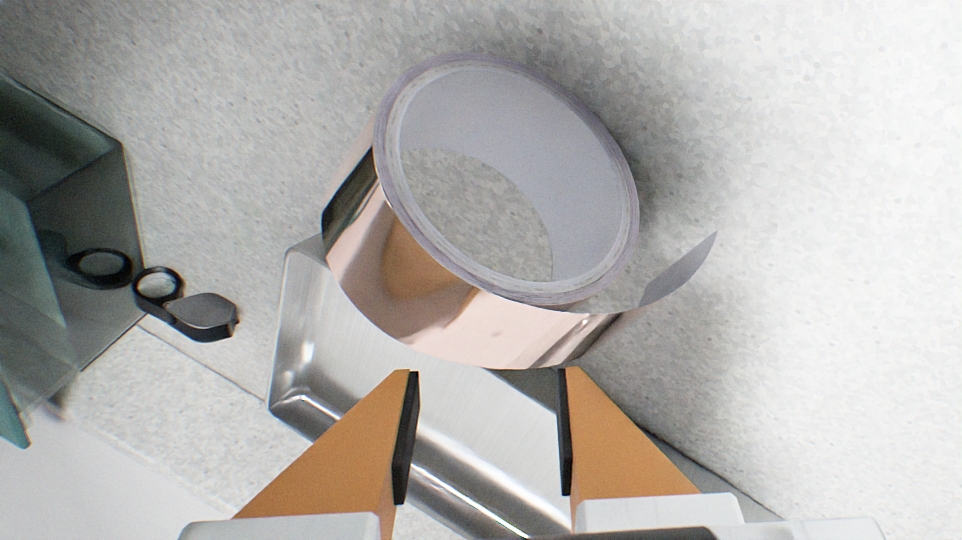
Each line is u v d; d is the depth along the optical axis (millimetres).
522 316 241
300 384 506
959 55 230
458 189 344
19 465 489
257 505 140
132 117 398
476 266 230
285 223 408
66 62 389
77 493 492
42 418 508
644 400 391
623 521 142
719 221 302
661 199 305
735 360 348
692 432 393
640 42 265
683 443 402
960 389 311
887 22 231
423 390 458
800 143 267
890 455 350
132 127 404
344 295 425
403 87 243
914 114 246
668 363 366
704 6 249
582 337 268
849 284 298
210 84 360
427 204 357
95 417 504
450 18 288
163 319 472
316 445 157
